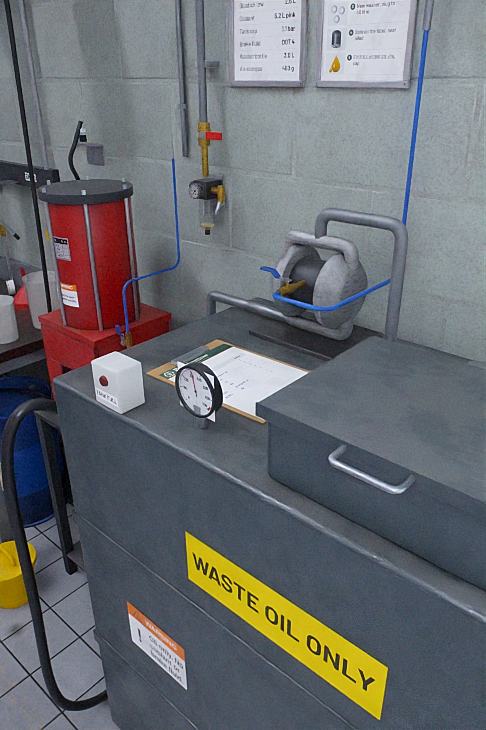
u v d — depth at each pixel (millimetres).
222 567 1034
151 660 1397
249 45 1441
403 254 1189
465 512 698
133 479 1146
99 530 1339
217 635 1125
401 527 775
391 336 1271
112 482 1212
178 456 1008
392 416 834
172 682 1358
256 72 1454
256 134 1526
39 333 2186
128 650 1475
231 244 1725
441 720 792
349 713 929
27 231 2506
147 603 1301
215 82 1560
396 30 1195
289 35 1360
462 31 1120
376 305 1459
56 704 1882
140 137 1828
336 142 1379
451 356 1321
